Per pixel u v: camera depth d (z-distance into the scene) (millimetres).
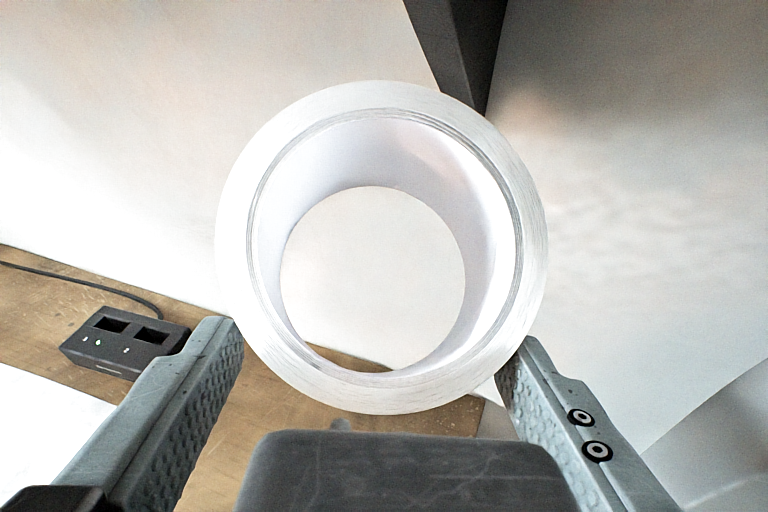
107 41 324
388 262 371
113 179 440
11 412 461
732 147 224
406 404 119
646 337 324
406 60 247
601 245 284
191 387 99
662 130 226
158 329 489
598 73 219
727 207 242
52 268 618
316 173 139
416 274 368
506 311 123
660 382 352
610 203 262
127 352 467
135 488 75
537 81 230
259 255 118
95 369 489
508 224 125
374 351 486
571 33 212
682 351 321
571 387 110
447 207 157
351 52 256
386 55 250
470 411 451
